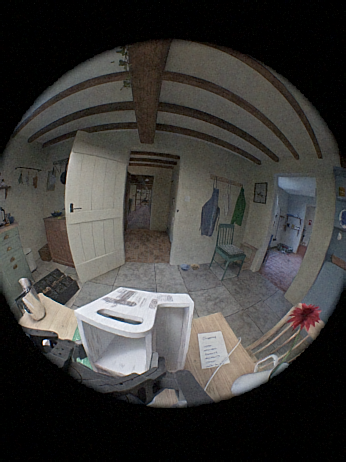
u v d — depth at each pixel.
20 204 0.548
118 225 1.562
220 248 1.802
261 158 1.467
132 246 2.538
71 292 0.787
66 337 0.095
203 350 0.176
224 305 1.059
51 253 1.117
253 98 0.353
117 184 1.395
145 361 0.054
